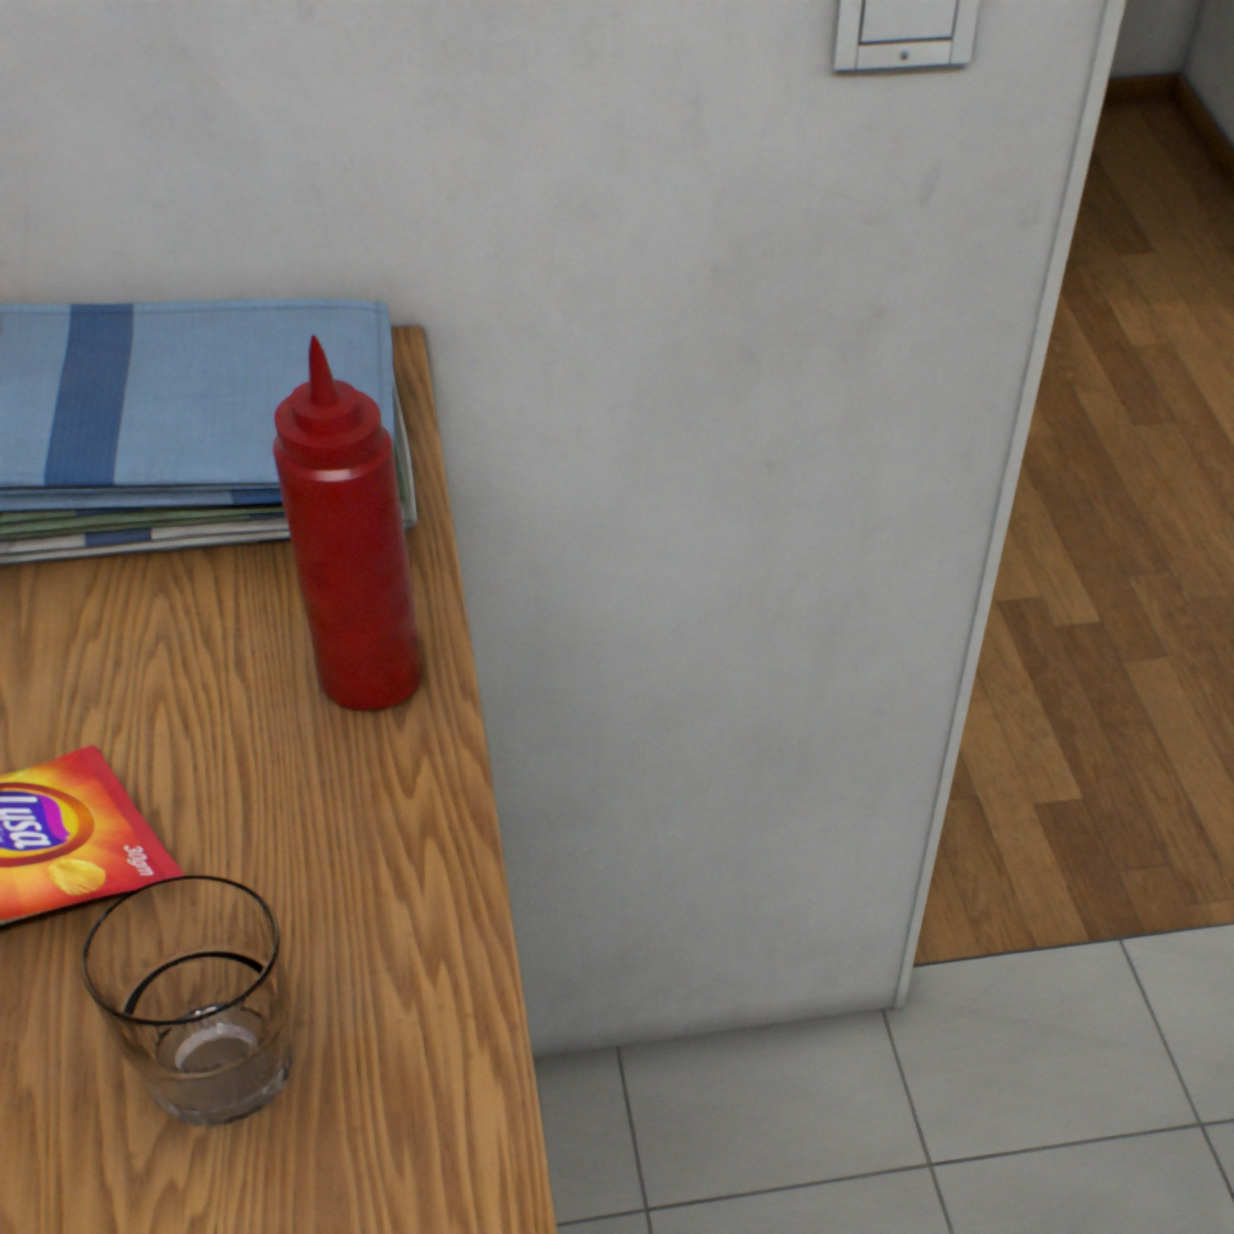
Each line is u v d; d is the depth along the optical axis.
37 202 1.049
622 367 1.209
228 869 0.842
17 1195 0.725
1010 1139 1.809
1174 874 2.061
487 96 1.051
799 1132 1.800
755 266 1.171
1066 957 1.970
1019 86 1.117
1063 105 1.133
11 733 0.892
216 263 1.096
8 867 0.793
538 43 1.034
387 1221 0.724
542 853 1.588
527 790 1.519
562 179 1.098
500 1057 0.780
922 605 1.445
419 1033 0.786
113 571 0.976
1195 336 2.807
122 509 0.961
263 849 0.851
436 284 1.135
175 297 1.108
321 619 0.870
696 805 1.581
